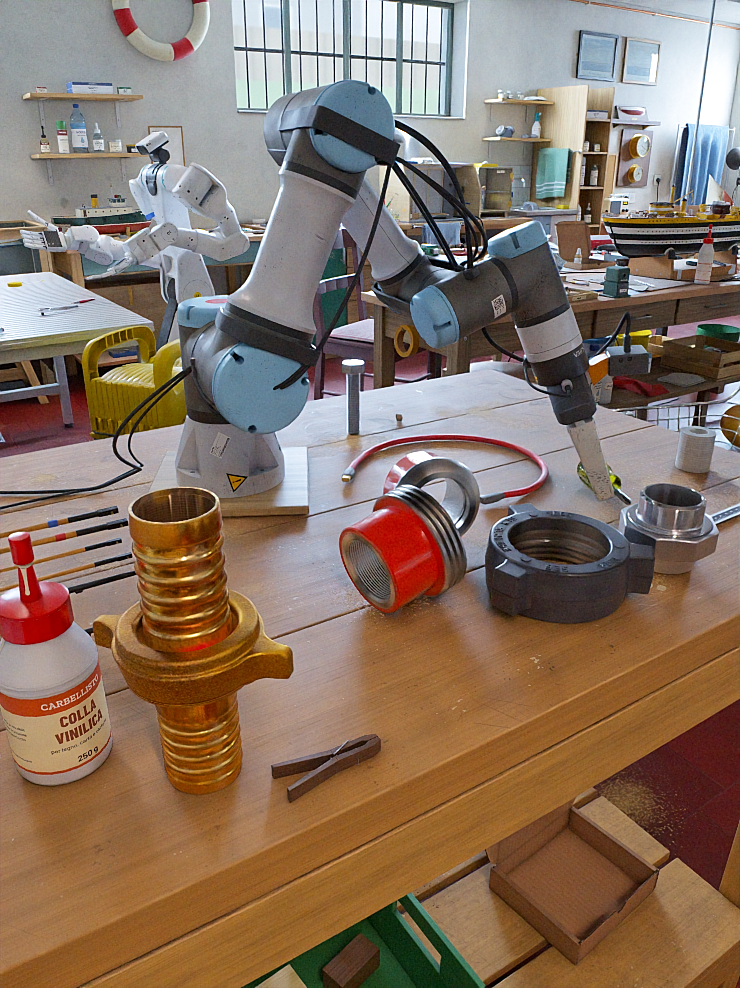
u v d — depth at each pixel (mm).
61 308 2559
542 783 577
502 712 542
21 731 456
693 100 6735
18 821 449
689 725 682
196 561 406
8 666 444
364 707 547
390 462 981
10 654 445
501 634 630
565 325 806
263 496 855
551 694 559
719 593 688
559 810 1158
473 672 584
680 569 713
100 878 413
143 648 420
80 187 4327
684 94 6649
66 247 3043
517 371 2701
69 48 4051
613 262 3405
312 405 1202
